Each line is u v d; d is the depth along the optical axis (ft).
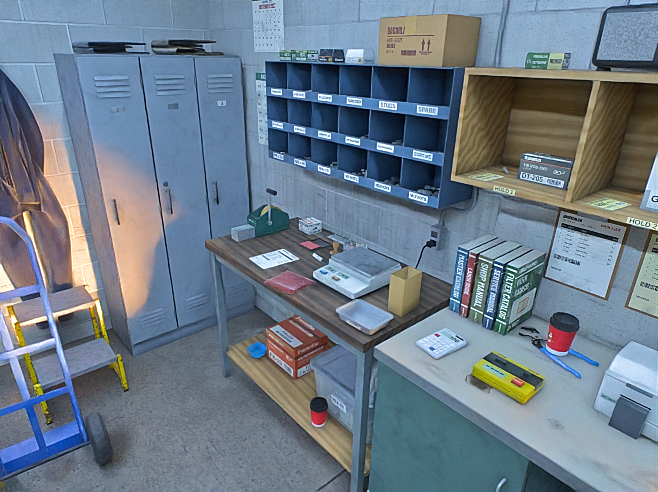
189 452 7.266
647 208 3.800
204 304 10.173
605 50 3.811
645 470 3.502
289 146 7.405
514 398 4.177
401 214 6.887
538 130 4.957
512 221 5.505
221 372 9.091
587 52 4.434
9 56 7.683
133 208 8.423
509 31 4.951
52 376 7.681
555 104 4.754
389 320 5.320
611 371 3.930
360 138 6.100
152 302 9.307
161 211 8.821
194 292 9.898
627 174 4.416
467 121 4.634
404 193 5.755
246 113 9.503
